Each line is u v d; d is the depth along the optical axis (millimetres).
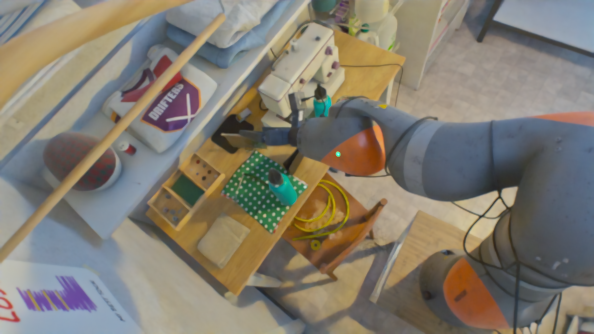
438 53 2243
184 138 890
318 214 1544
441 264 971
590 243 325
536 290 522
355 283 1805
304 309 1802
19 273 545
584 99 1967
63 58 406
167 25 1042
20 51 253
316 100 1190
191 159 1350
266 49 972
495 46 2228
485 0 2397
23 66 259
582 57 2076
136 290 786
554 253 349
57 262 660
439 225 1123
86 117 976
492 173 461
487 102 2078
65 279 619
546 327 1565
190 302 953
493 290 590
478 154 456
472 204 1851
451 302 701
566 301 1590
